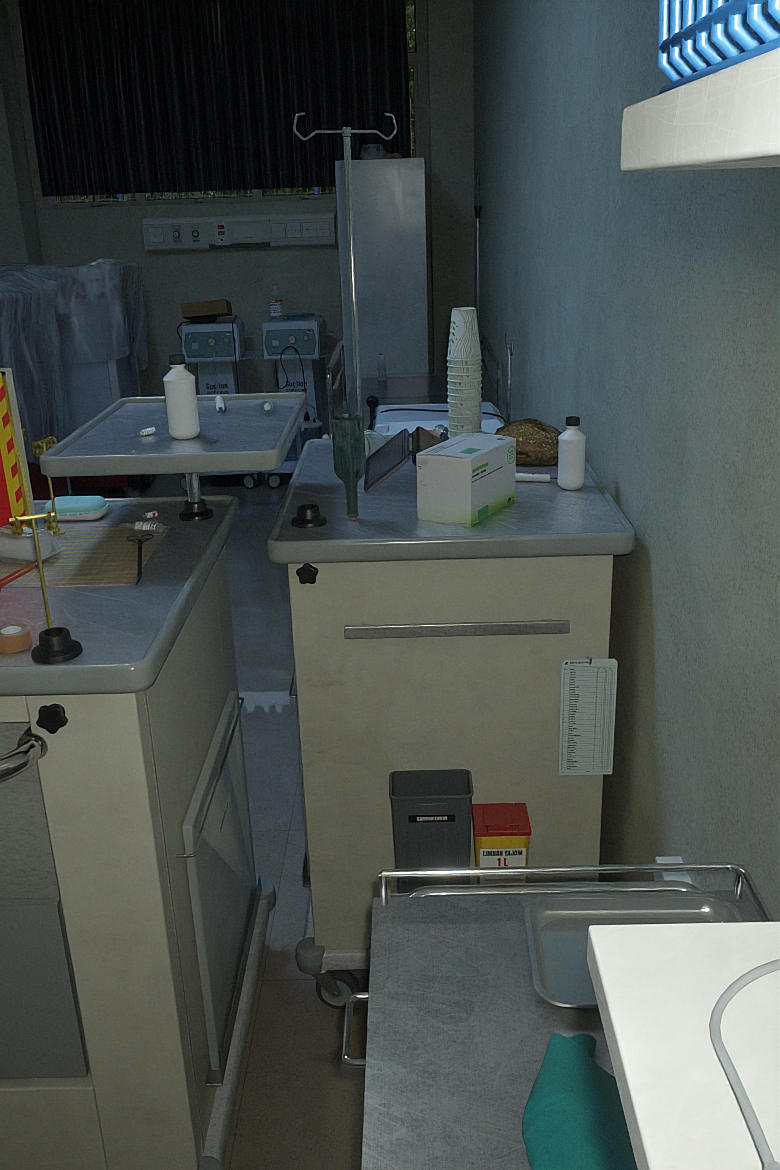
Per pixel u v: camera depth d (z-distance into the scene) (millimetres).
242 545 5381
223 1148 1779
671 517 1672
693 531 1544
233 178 6136
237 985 1956
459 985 1138
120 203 6512
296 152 6081
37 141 6077
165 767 1565
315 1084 2093
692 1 312
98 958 1560
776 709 1209
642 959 478
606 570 1912
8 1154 1702
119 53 5905
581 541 1825
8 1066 1642
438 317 6305
